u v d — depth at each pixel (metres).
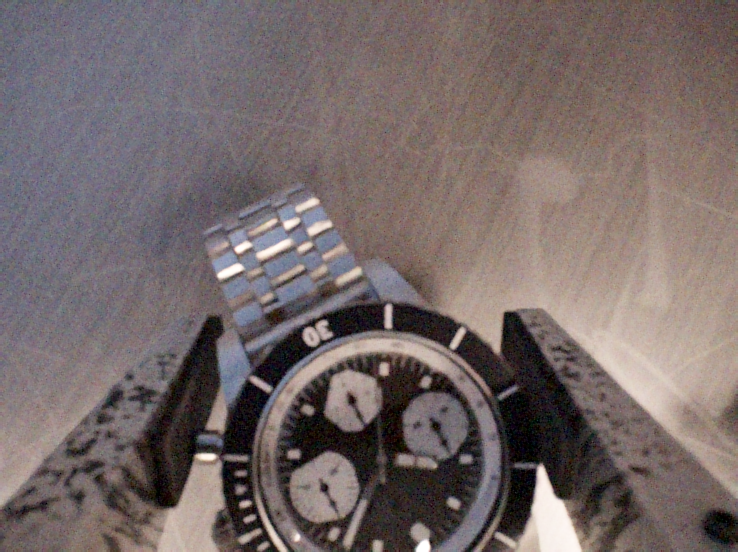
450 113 0.130
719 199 0.132
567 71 0.133
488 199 0.128
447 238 0.127
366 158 0.127
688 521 0.053
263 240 0.090
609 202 0.130
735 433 0.126
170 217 0.123
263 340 0.083
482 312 0.126
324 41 0.130
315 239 0.089
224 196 0.124
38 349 0.119
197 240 0.123
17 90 0.124
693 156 0.133
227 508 0.075
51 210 0.122
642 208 0.130
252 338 0.084
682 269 0.130
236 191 0.125
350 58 0.130
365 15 0.131
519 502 0.078
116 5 0.127
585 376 0.078
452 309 0.125
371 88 0.129
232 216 0.098
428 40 0.131
